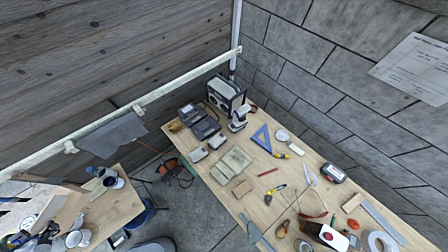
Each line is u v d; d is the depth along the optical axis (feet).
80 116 3.150
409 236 2.637
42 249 2.052
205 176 3.172
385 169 3.392
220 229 5.064
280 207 2.880
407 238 2.622
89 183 3.580
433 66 1.981
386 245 2.537
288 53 3.449
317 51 2.967
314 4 2.556
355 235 2.551
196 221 5.184
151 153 5.978
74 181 4.399
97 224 3.184
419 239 2.615
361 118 3.111
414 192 3.213
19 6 1.773
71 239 2.949
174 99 4.571
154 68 3.425
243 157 3.281
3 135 2.560
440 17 1.760
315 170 3.197
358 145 3.532
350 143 3.659
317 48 2.935
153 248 4.072
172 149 6.453
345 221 2.757
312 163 3.268
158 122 4.872
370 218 2.773
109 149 2.888
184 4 2.873
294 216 2.806
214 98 3.663
